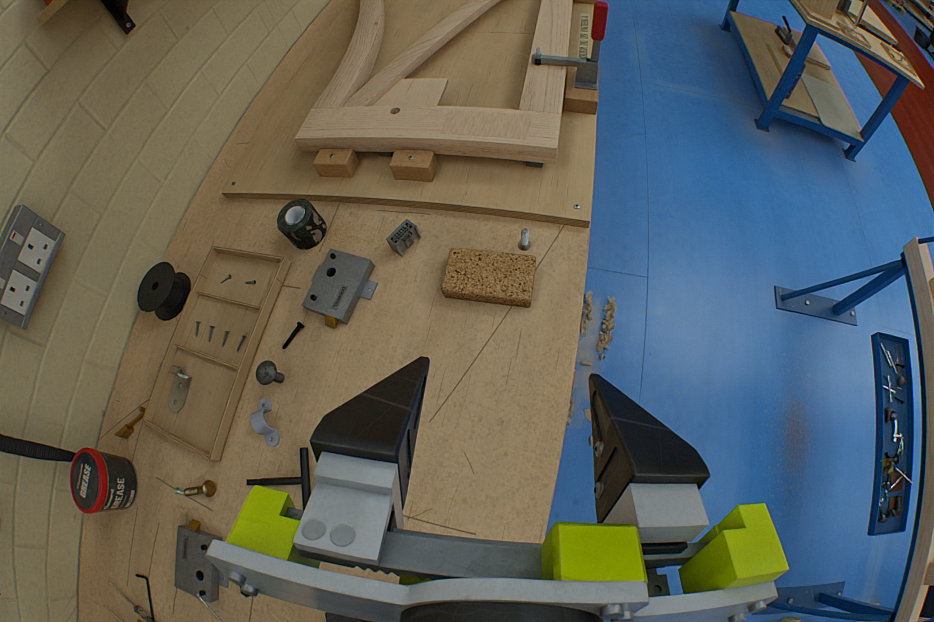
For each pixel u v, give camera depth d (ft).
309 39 2.607
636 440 0.372
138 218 1.764
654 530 0.298
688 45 6.182
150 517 1.440
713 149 5.188
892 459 2.188
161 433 1.585
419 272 1.683
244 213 1.980
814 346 3.958
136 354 1.769
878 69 5.688
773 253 4.473
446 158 1.820
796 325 4.094
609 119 5.616
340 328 1.642
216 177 2.144
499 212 1.699
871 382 3.623
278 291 1.738
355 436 0.349
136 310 1.855
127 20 1.242
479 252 1.580
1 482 0.975
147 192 1.784
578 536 0.273
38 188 1.129
